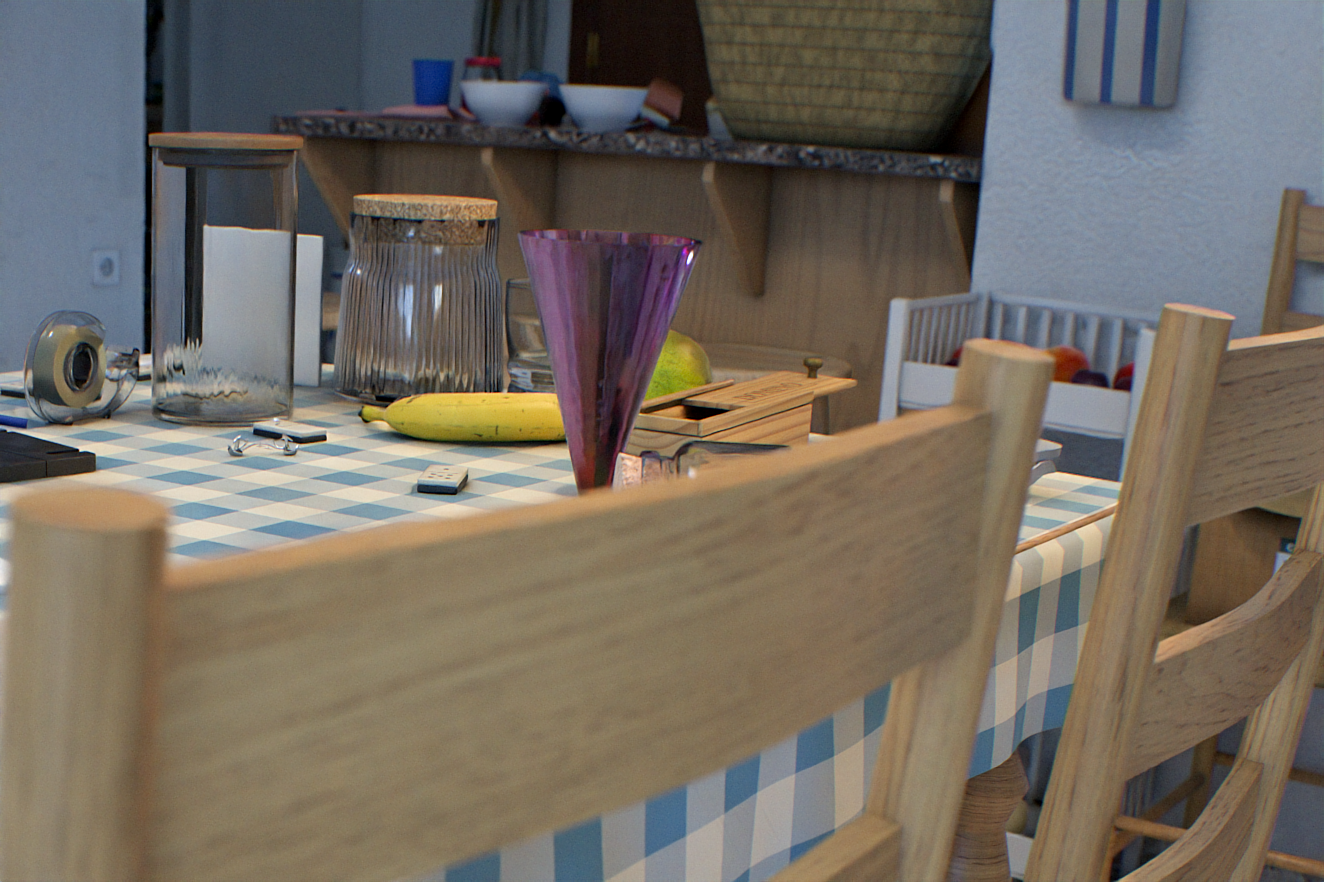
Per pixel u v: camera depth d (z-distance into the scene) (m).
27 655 0.340
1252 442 0.824
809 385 1.399
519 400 1.383
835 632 0.524
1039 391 0.589
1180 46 2.443
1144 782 2.725
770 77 2.828
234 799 0.380
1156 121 2.517
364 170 3.467
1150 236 2.564
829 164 2.784
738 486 0.462
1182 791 2.587
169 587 0.356
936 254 2.937
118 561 0.332
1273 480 0.853
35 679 0.341
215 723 0.371
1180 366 0.751
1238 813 1.059
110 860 0.355
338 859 0.403
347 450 1.361
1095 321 2.607
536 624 0.424
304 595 0.377
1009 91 2.621
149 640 0.343
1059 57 2.568
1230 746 2.683
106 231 4.672
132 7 4.551
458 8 6.107
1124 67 2.428
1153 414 0.763
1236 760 1.132
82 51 4.470
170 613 0.357
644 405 1.264
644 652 0.452
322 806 0.396
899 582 0.555
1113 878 2.790
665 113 3.483
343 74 6.315
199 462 1.308
